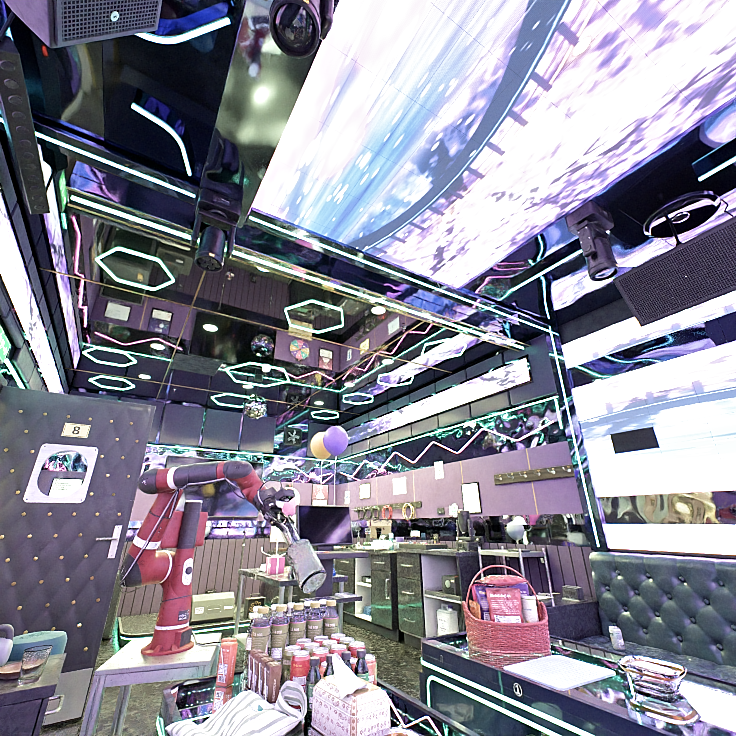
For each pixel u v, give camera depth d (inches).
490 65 67.73
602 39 64.62
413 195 93.20
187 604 70.99
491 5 60.31
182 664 61.66
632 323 129.87
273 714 41.99
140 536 68.18
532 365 157.57
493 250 111.61
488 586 77.64
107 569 114.15
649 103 74.14
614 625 111.39
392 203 95.44
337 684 42.18
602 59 67.25
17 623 101.73
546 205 96.39
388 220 100.64
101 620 110.27
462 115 75.56
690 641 97.18
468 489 174.46
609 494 125.37
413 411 218.08
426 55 66.24
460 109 74.51
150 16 47.80
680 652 98.31
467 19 61.83
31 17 40.18
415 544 168.48
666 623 101.79
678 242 98.15
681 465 111.23
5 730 52.12
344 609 202.68
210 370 193.97
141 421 130.89
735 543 99.24
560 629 106.04
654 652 96.90
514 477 154.98
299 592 228.48
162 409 238.06
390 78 69.46
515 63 67.51
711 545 102.85
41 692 54.62
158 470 65.09
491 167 86.24
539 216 99.71
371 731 39.85
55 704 101.01
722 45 65.96
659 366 120.68
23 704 53.52
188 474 63.13
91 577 111.80
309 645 57.08
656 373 120.98
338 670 43.27
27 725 53.14
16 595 103.25
